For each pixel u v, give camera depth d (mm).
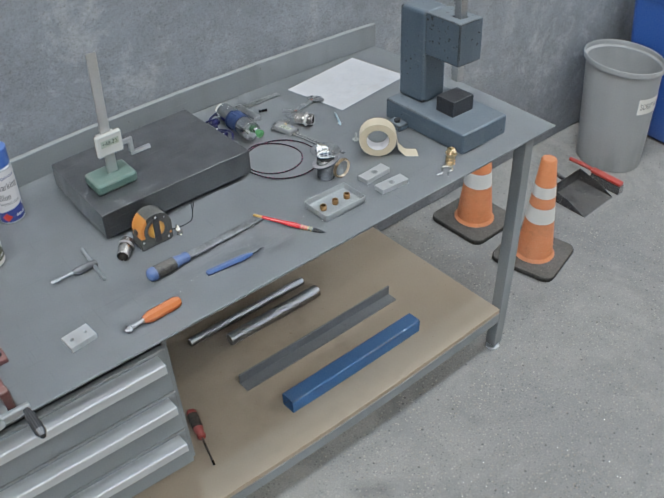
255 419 2088
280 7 2212
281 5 2210
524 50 3193
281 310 2398
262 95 2190
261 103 2149
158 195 1673
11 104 1771
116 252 1611
